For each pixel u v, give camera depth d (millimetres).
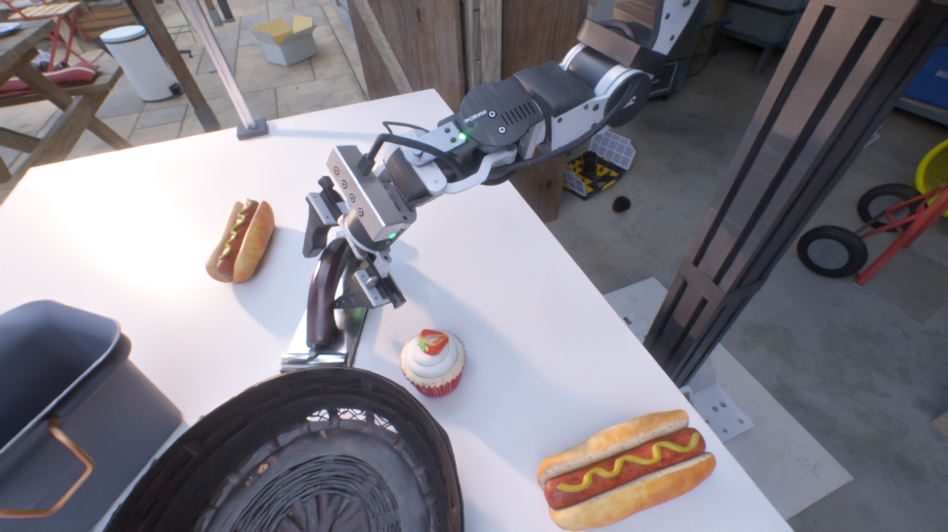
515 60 1189
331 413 378
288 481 346
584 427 387
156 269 567
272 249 587
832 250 1386
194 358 460
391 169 374
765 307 1376
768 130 335
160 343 477
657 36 365
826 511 951
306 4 4732
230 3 4932
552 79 383
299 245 591
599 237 1660
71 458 309
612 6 1900
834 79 279
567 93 366
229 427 340
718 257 412
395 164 368
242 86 3001
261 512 330
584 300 496
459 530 261
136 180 737
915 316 1316
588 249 1613
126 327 496
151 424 371
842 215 1694
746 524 326
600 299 496
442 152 337
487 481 357
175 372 448
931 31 250
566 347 450
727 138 2177
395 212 344
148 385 360
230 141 829
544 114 385
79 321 336
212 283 543
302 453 361
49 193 718
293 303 512
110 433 336
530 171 1504
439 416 400
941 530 916
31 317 344
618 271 1521
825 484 581
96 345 347
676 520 330
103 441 332
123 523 280
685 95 2575
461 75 1101
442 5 1016
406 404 337
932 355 1224
